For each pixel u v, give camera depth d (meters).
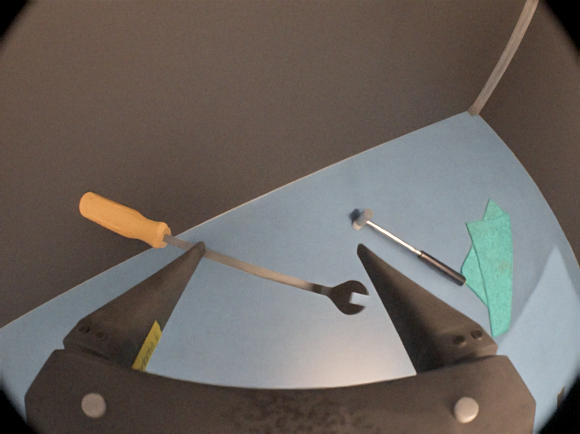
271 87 0.296
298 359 0.370
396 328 0.086
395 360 0.368
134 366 0.058
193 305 0.401
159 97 0.227
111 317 0.064
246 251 0.452
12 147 0.142
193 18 0.174
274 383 0.349
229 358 0.364
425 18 0.285
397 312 0.087
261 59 0.253
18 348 0.286
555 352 0.325
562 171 0.463
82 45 0.131
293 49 0.260
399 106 0.483
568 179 0.446
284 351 0.375
